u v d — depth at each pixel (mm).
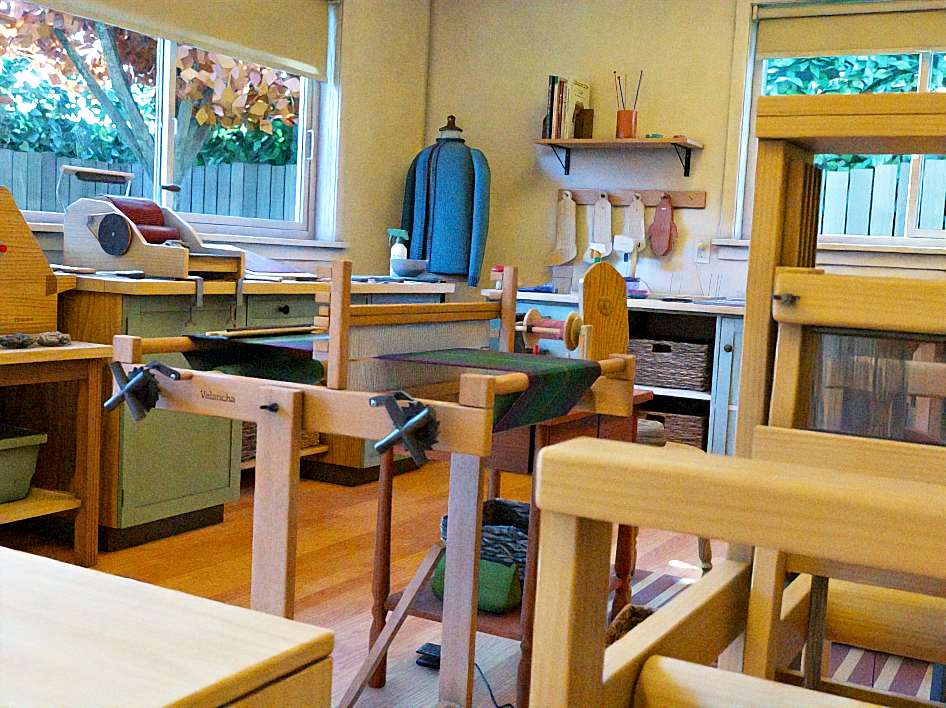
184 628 1000
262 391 1494
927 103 1104
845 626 1526
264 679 930
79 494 3102
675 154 4972
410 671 2468
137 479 3274
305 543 3488
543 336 2510
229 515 3795
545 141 5011
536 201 5313
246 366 1772
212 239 4238
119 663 910
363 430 1447
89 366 3057
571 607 783
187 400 1591
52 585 1102
